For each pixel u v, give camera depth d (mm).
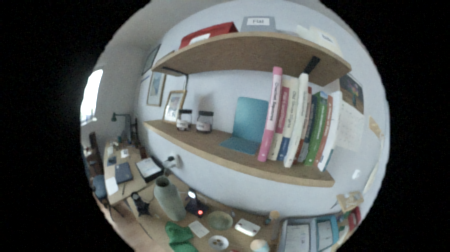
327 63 120
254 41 166
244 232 320
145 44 610
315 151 205
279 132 227
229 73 414
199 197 558
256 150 291
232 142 329
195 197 433
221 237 275
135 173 487
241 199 506
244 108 369
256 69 355
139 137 1059
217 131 445
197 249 165
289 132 222
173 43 531
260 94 386
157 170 654
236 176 487
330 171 300
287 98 207
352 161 223
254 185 461
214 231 316
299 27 158
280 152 238
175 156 602
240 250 201
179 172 676
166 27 471
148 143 877
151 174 536
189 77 498
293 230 293
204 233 287
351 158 228
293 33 244
